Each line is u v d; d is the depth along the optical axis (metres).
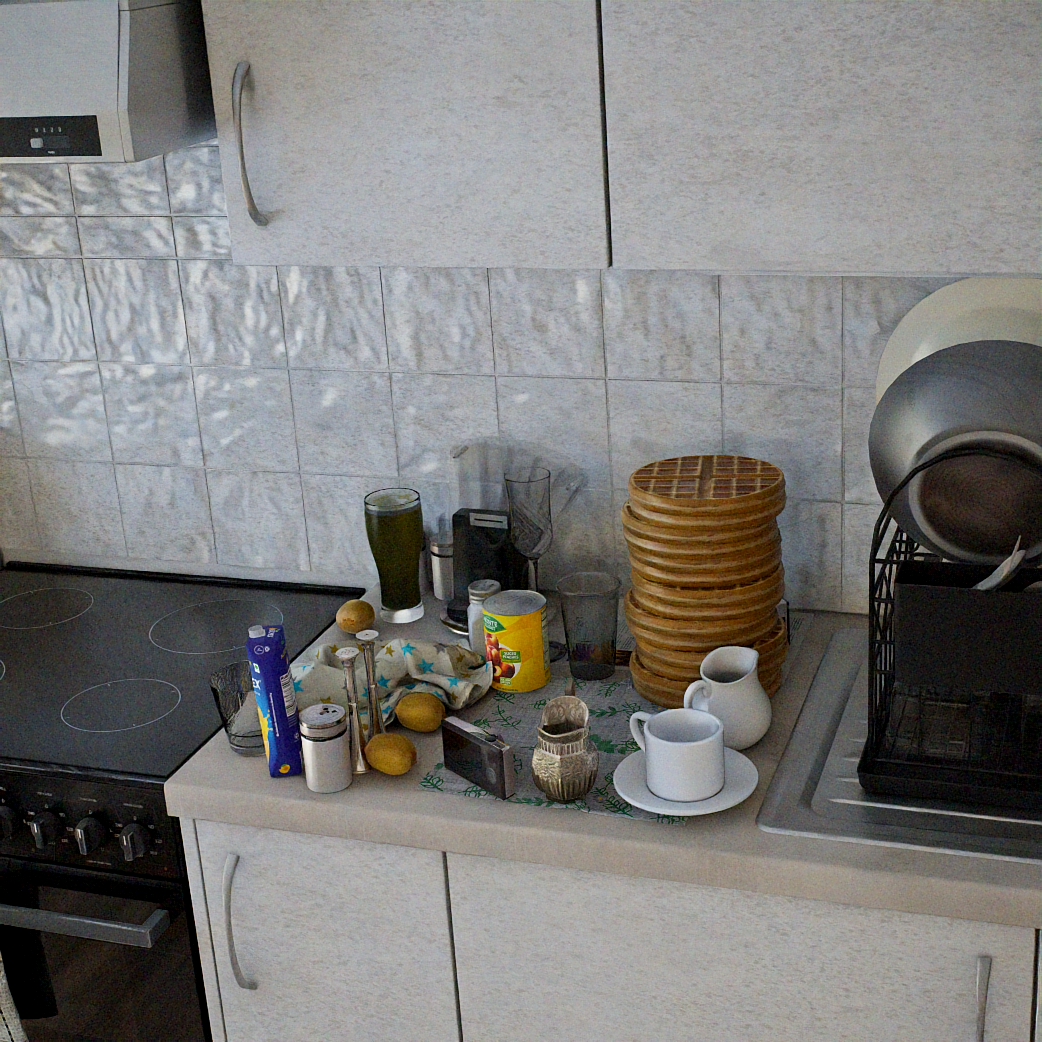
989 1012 1.652
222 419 2.389
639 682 1.975
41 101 1.793
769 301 2.073
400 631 2.219
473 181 1.812
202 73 1.896
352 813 1.798
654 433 2.182
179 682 2.150
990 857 1.627
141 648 2.257
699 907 1.720
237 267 2.297
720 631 1.905
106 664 2.216
